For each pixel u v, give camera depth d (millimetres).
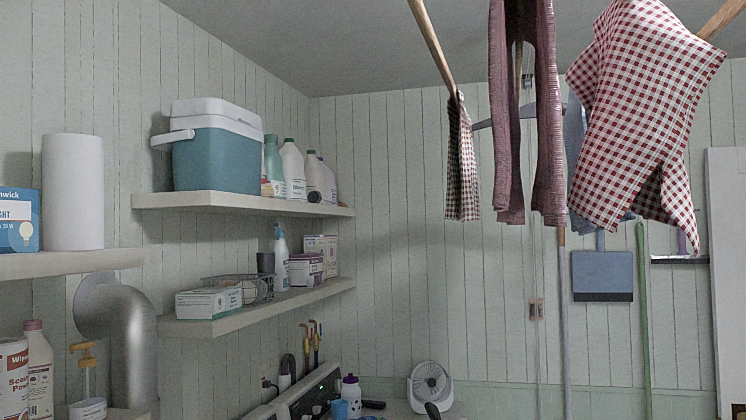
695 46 696
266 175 1969
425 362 2389
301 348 2582
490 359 2541
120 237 1417
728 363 2163
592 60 909
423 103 2662
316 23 1815
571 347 2454
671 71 696
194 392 1715
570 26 1904
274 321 2304
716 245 2186
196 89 1789
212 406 1813
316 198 2211
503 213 721
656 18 716
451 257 2602
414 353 2631
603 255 2351
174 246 1641
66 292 1239
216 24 1801
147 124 1539
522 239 2523
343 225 2744
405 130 2680
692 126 2361
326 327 2748
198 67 1806
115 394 1258
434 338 2610
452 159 1133
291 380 2377
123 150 1439
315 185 2436
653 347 2371
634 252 2402
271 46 2025
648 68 705
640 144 689
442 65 902
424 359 2618
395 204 2680
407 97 2683
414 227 2652
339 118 2768
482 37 1990
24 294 1132
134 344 1260
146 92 1540
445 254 2613
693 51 695
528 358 2499
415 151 2664
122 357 1256
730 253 2176
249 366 2074
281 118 2453
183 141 1482
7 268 828
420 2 678
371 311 2692
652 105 693
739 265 2169
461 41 2027
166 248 1603
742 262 2168
